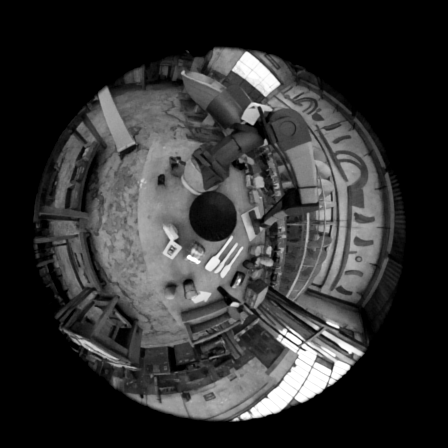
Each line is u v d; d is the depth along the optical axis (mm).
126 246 627
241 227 525
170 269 328
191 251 283
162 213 297
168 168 273
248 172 489
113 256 501
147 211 260
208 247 421
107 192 366
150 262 278
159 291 294
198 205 346
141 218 249
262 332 1421
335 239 1375
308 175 80
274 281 1462
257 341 1127
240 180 497
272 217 341
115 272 497
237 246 521
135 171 553
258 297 522
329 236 940
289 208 193
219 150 99
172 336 853
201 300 419
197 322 402
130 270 645
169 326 866
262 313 2298
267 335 1232
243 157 669
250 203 551
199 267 403
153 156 215
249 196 536
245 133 67
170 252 289
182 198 334
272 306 898
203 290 423
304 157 54
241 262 556
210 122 627
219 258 460
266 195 1964
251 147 91
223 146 98
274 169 1031
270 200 2076
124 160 387
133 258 682
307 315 313
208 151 107
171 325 892
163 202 293
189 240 370
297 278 1040
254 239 607
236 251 520
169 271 326
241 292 609
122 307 429
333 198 660
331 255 1520
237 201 493
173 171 261
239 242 527
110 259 467
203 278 419
